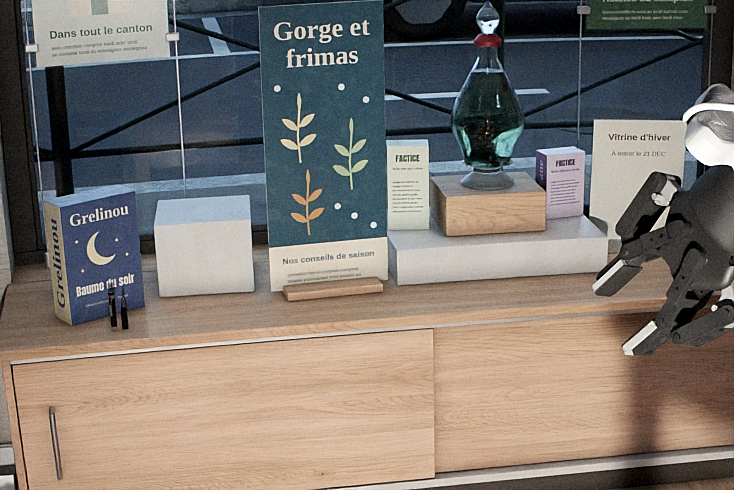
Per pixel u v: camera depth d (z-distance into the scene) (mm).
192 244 2989
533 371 3085
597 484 3260
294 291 3001
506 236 3130
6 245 3099
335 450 3047
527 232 3157
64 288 2862
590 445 3194
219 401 2944
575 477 3241
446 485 3136
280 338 2909
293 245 3006
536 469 3166
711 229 1002
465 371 3052
